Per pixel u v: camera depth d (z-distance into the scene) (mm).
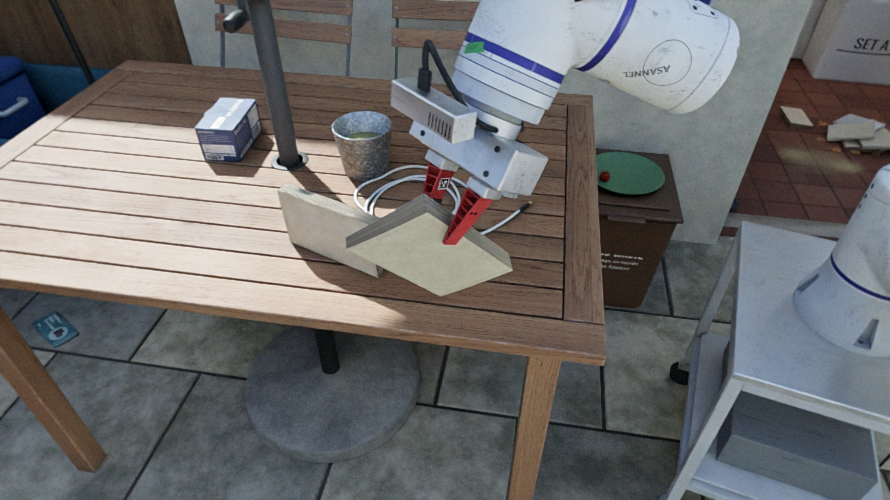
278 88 1040
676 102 559
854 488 1124
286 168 1131
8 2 1953
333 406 1505
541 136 1233
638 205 1627
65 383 1640
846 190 2380
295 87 1406
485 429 1535
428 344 1754
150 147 1192
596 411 1579
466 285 722
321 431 1457
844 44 3040
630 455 1481
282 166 1136
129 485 1416
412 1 1598
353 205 1043
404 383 1572
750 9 1597
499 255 681
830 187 2402
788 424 1182
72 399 1600
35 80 2011
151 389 1626
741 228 1277
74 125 1260
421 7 1600
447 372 1675
